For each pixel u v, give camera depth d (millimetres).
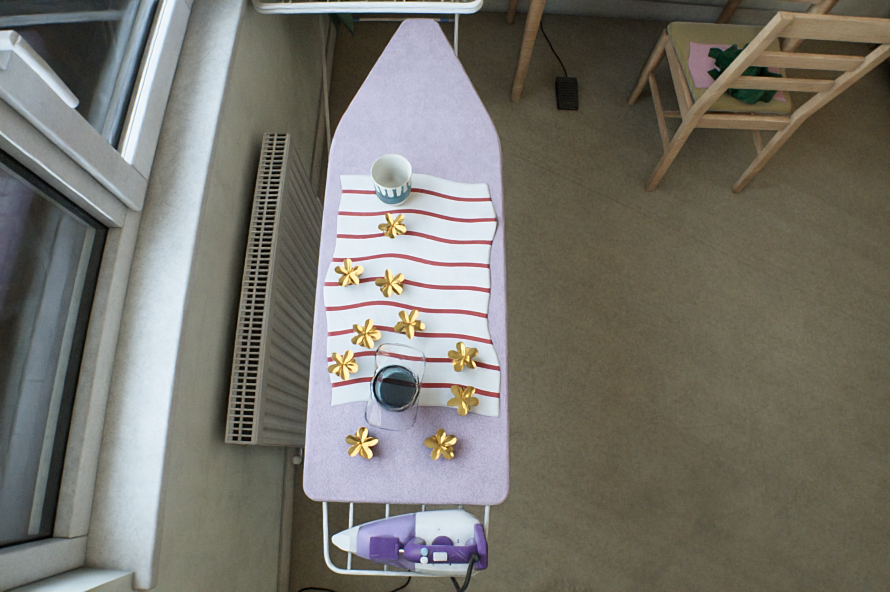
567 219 2053
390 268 1054
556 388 1856
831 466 1767
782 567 1666
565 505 1736
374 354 1002
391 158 1029
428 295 1038
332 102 2213
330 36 2192
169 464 846
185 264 928
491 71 2267
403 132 1151
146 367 871
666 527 1711
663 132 1920
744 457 1780
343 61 2281
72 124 714
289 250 1358
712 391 1852
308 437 957
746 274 1989
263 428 1159
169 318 898
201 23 1099
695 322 1930
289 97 1649
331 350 1003
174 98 1038
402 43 1228
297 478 1758
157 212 959
